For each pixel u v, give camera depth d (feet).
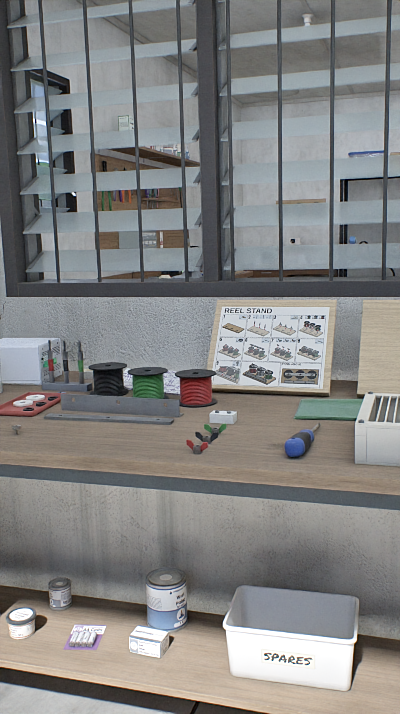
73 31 13.576
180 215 6.258
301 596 5.781
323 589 6.162
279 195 5.708
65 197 13.746
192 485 3.896
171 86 6.166
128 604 6.487
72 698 6.248
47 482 6.807
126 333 6.297
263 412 4.753
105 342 6.373
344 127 5.592
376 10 15.299
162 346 6.217
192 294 6.054
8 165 6.357
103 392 5.342
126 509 6.602
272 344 5.411
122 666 5.570
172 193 18.839
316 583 6.171
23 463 4.039
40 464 4.006
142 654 5.700
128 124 15.058
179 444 4.088
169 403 4.691
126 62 15.973
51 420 4.704
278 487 3.750
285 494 3.745
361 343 5.228
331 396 5.152
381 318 5.272
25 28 6.581
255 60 19.377
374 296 5.613
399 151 24.537
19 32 6.414
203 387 4.959
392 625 6.034
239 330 5.538
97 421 4.642
